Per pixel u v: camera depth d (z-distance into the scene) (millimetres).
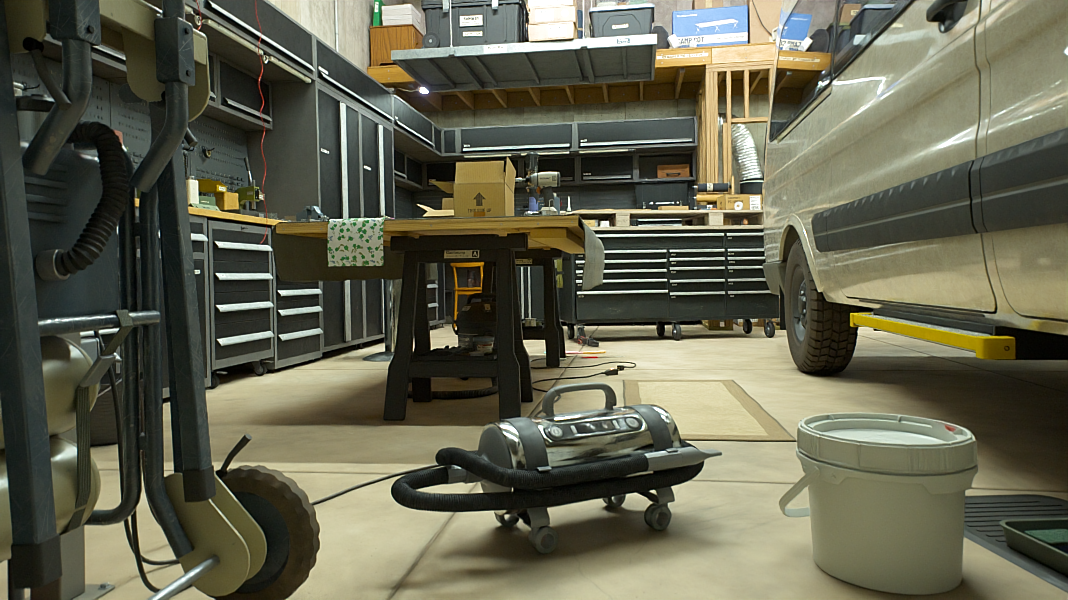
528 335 4663
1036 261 1669
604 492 1537
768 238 4925
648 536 1600
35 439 823
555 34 6219
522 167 8555
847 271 3161
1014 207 1699
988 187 1812
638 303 6152
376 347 6095
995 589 1325
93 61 3544
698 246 6248
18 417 814
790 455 2286
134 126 4053
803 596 1299
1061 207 1518
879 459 1287
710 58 7235
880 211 2605
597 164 8433
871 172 2765
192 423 1111
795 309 4368
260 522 1274
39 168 878
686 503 1824
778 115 4748
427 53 6406
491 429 1563
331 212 5344
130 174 1159
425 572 1427
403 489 1399
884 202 2566
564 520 1712
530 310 6898
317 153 5128
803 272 4006
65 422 1090
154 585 1400
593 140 8110
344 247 2743
